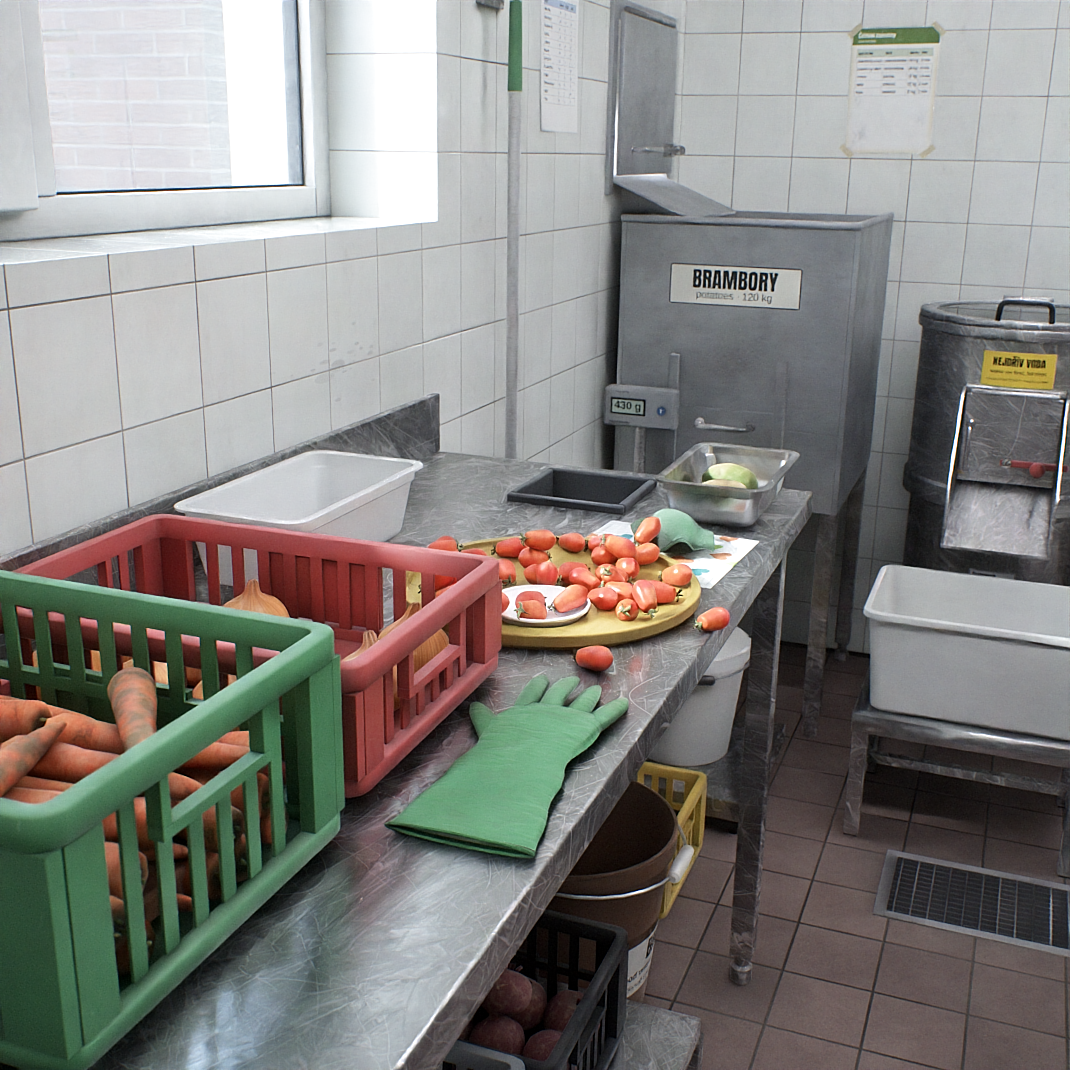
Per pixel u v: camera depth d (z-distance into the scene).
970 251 3.216
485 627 1.194
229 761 0.866
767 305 2.828
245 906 0.822
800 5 3.203
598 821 1.034
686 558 1.610
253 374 1.656
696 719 2.709
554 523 1.756
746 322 2.856
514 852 0.928
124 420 1.428
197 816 0.761
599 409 3.039
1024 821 2.725
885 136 3.214
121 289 1.396
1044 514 2.734
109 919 0.693
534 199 2.490
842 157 3.266
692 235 2.847
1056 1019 2.100
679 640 1.343
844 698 3.325
